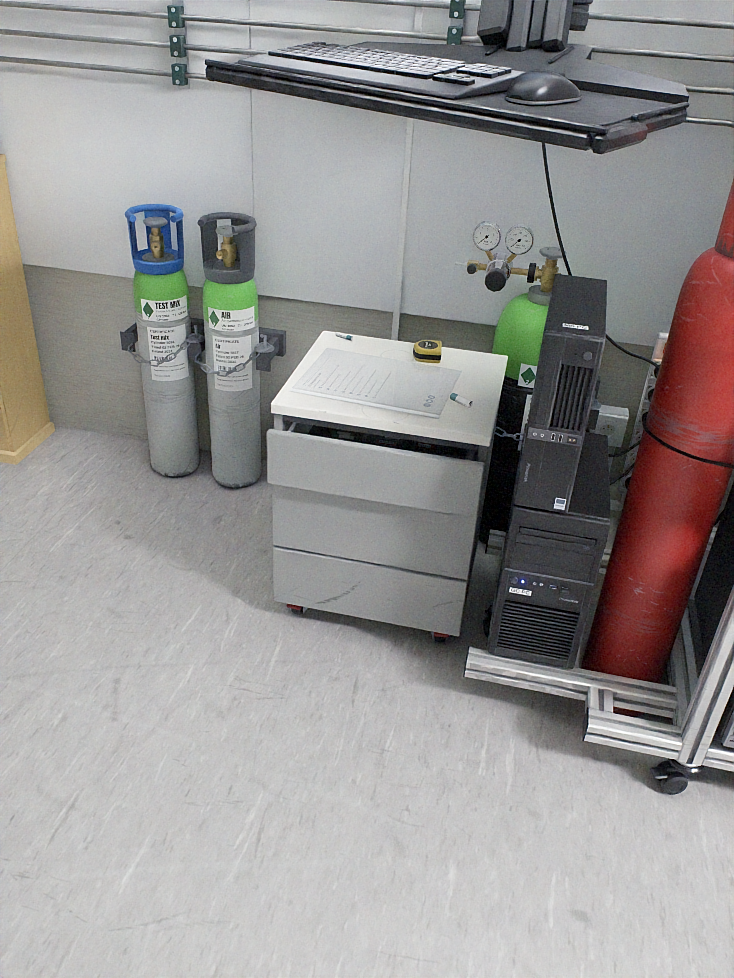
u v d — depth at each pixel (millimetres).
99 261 2286
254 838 1460
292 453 1632
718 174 1837
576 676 1656
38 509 2250
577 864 1449
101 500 2301
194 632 1884
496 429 2028
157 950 1291
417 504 1629
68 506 2269
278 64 1254
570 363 1317
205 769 1576
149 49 1967
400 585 1783
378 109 1132
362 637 1897
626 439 2226
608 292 2024
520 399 1952
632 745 1540
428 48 1426
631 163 1864
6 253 2243
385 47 1455
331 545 1768
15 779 1536
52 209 2236
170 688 1740
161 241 2093
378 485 1626
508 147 1904
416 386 1719
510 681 1663
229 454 2311
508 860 1449
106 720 1661
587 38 1759
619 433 2149
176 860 1418
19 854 1413
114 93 2039
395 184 2003
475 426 1590
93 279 2332
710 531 1493
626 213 1921
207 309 2107
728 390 1313
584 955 1318
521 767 1616
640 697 1609
